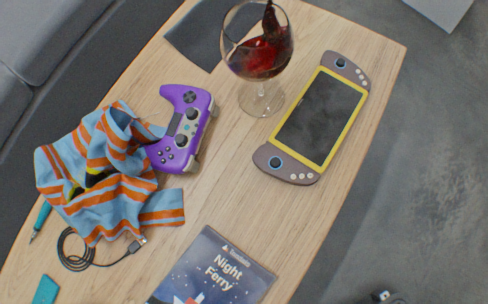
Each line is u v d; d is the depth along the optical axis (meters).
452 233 0.792
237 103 0.517
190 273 0.402
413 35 1.086
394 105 0.975
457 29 1.091
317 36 0.561
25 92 0.655
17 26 0.652
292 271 0.408
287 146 0.457
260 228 0.436
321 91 0.489
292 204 0.446
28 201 0.797
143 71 0.560
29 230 0.451
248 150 0.484
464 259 0.753
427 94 0.982
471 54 1.038
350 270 0.789
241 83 0.532
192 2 0.622
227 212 0.448
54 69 0.734
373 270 0.781
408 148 0.914
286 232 0.431
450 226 0.802
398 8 1.146
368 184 0.882
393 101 0.981
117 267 0.423
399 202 0.851
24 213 0.794
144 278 0.415
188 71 0.551
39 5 0.672
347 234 0.830
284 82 0.527
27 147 0.724
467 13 1.127
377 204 0.856
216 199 0.457
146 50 0.580
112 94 0.546
